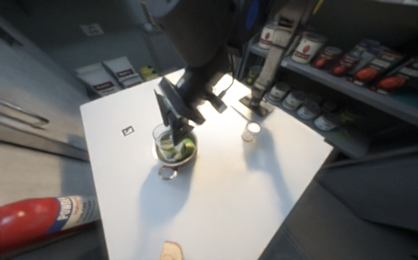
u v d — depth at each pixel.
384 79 0.597
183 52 0.113
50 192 0.469
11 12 0.894
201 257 0.287
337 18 0.779
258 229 0.319
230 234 0.312
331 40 0.851
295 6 0.222
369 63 0.606
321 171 1.170
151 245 0.297
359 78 0.660
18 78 0.576
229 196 0.364
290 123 0.541
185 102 0.166
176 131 0.196
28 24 0.969
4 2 0.855
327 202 1.135
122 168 0.408
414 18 0.594
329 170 1.090
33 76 0.674
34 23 0.982
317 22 0.857
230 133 0.502
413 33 0.616
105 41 1.317
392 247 0.957
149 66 1.688
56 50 1.149
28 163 0.464
